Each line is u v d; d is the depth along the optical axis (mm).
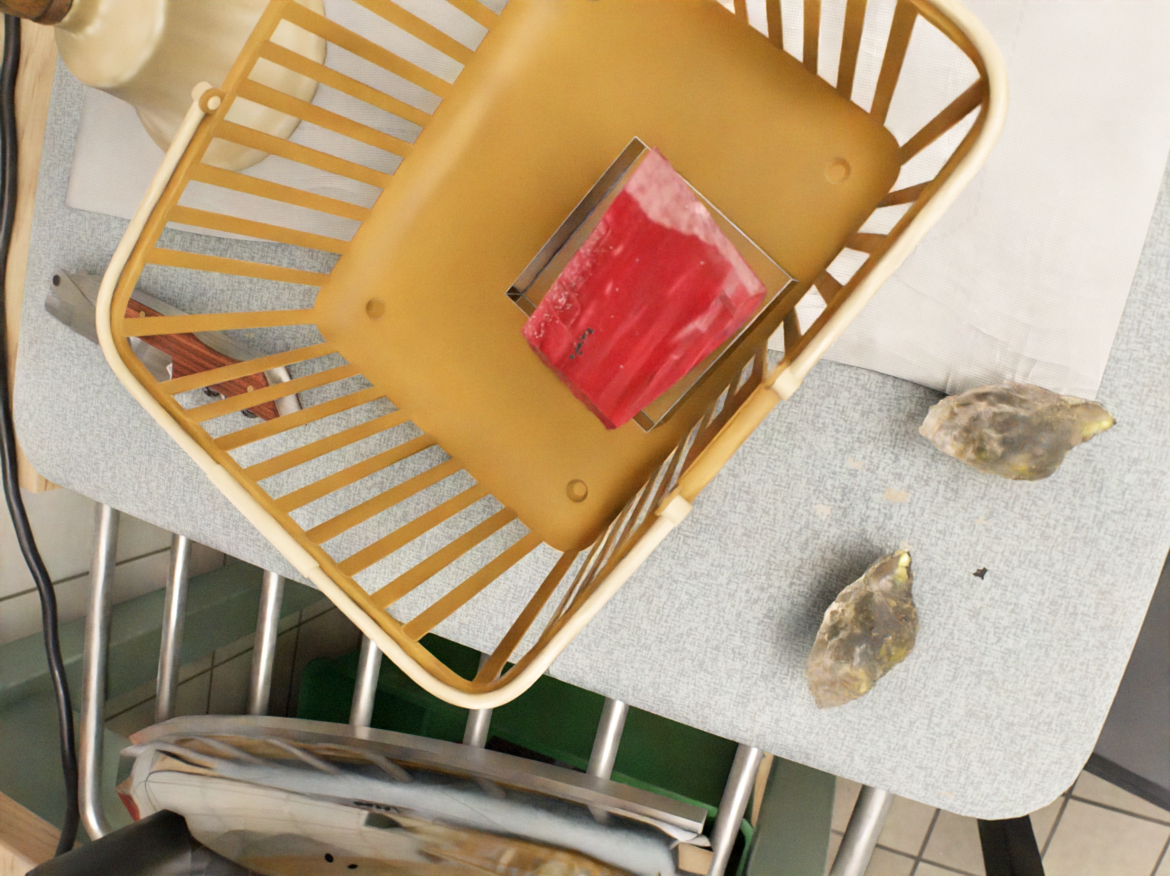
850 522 237
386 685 828
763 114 225
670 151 234
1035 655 224
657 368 160
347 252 261
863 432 233
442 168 255
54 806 462
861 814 253
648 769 795
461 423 265
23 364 331
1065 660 222
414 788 270
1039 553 221
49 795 469
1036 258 212
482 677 193
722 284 154
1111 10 198
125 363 209
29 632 635
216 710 897
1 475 375
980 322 219
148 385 208
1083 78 203
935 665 233
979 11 209
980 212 215
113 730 751
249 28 251
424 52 260
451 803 263
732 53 224
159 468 313
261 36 184
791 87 219
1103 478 214
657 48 231
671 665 258
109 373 316
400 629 195
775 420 240
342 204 244
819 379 235
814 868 543
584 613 174
